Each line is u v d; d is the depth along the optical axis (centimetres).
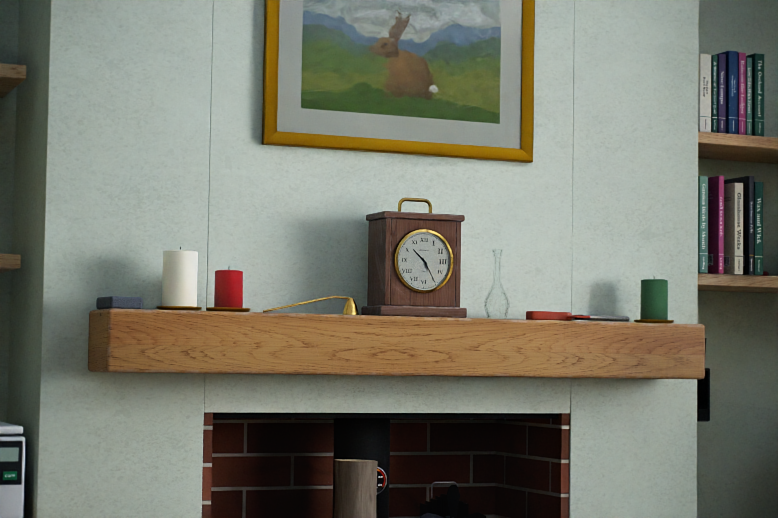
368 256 341.5
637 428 369.3
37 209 327.3
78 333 321.4
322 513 374.1
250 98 337.5
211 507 364.1
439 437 386.4
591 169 367.9
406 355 329.7
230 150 335.3
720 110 396.3
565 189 365.1
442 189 353.4
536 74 363.7
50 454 318.1
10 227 352.9
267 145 338.4
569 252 364.7
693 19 380.4
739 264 392.3
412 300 334.9
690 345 355.8
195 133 332.6
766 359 426.8
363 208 346.0
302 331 321.4
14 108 354.5
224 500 365.3
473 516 350.4
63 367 319.9
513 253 359.3
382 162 348.3
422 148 349.6
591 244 367.0
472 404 353.6
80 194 322.9
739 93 398.4
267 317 318.7
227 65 335.9
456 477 387.6
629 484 367.7
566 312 350.5
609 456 366.1
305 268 340.3
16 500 310.6
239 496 366.7
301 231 340.4
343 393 342.2
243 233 335.5
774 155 413.6
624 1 373.4
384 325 328.2
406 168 350.3
